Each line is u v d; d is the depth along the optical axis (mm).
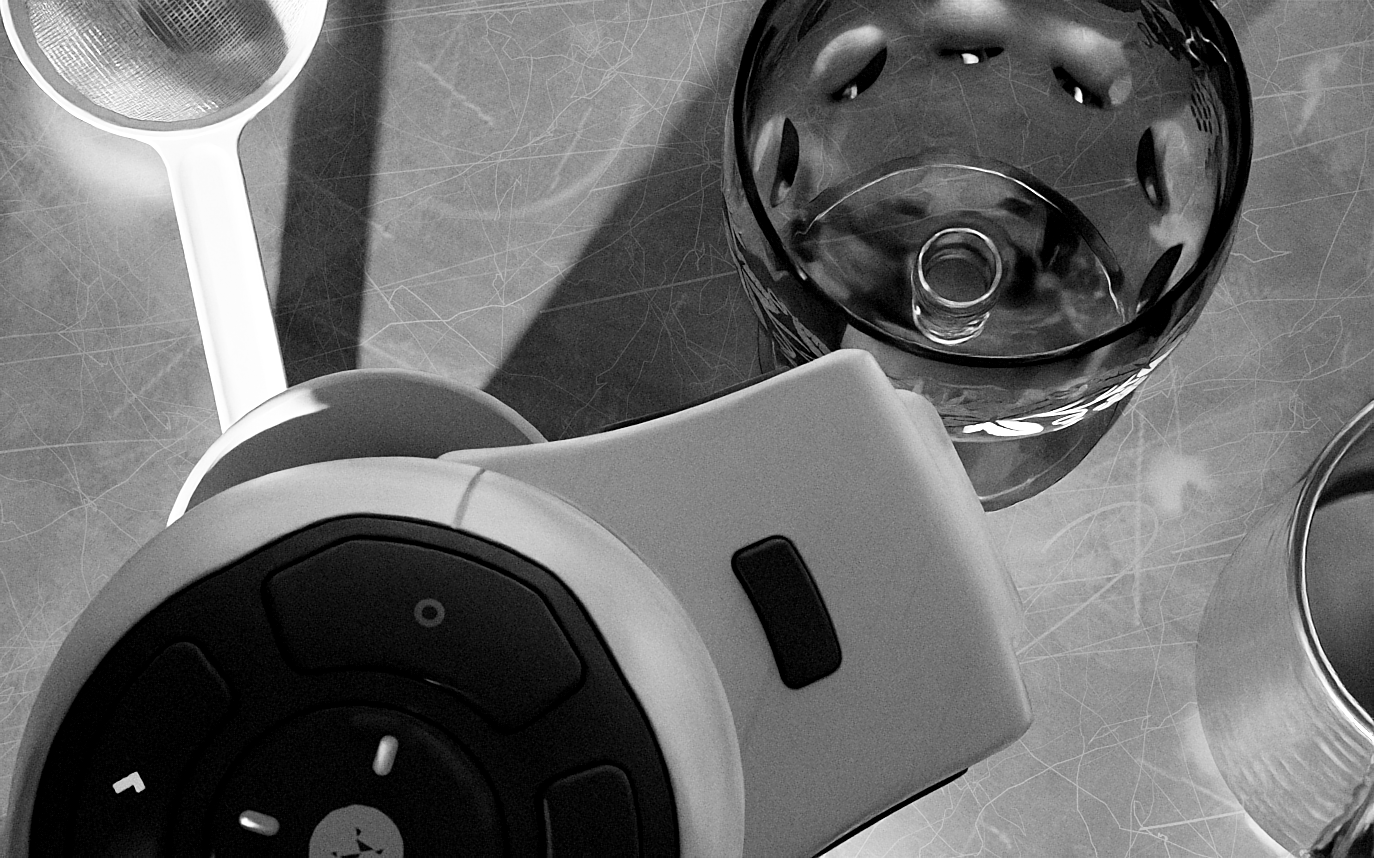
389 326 846
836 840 568
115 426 840
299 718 421
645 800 425
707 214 852
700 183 854
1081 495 836
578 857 420
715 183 854
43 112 858
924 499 575
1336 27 863
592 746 425
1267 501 836
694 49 862
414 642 425
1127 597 830
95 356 844
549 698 425
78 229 851
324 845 420
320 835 420
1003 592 640
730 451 568
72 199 853
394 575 429
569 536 450
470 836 420
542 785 428
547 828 421
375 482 446
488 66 861
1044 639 828
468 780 421
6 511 835
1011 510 835
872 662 569
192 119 843
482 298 847
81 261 849
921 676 571
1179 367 843
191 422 840
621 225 851
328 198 853
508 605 430
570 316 846
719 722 455
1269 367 843
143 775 419
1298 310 847
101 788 419
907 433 578
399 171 855
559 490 560
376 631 425
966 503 642
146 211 852
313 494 442
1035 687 825
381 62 861
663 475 564
